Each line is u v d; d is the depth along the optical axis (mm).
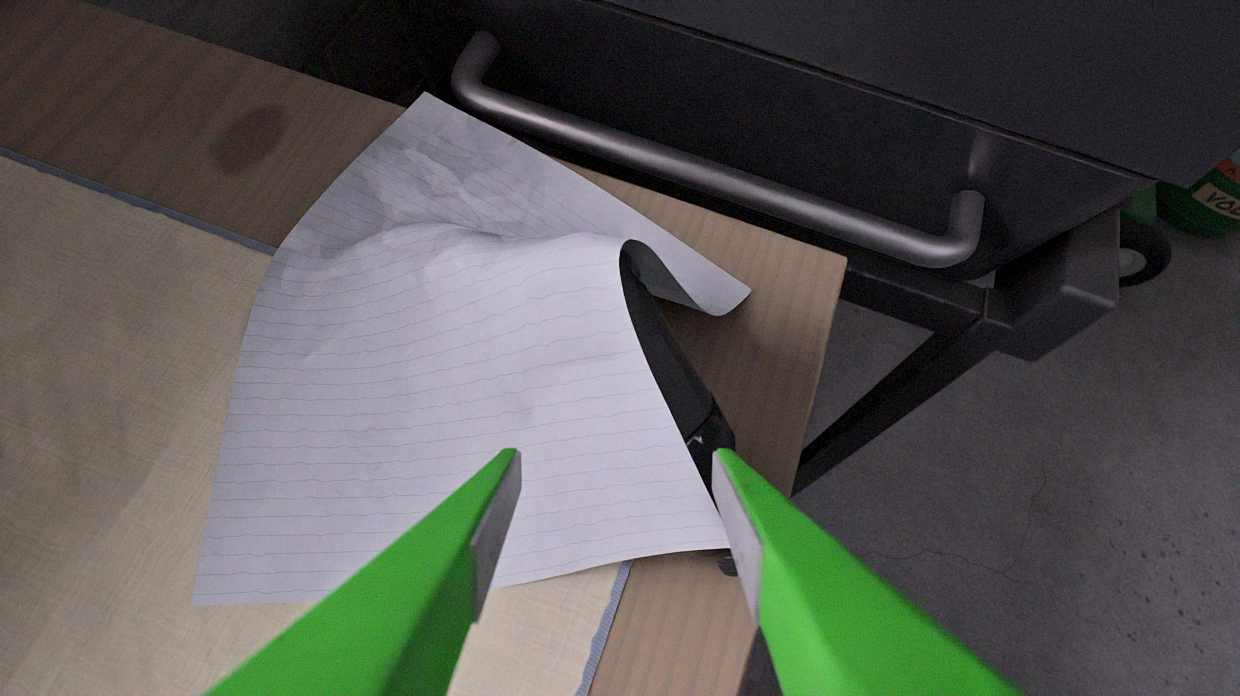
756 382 326
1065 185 357
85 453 286
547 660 266
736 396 322
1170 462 1262
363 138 372
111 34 392
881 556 1146
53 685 248
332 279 320
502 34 409
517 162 372
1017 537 1178
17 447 284
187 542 274
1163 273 1458
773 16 331
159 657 255
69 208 338
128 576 266
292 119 374
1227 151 307
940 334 535
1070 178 351
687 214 366
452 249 271
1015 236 409
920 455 1231
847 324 1340
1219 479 1255
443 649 103
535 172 370
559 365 231
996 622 1112
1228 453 1280
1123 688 1081
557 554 270
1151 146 318
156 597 264
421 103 385
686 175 373
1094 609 1133
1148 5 268
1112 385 1326
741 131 413
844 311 1353
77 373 301
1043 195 370
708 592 282
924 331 1347
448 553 117
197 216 343
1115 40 284
